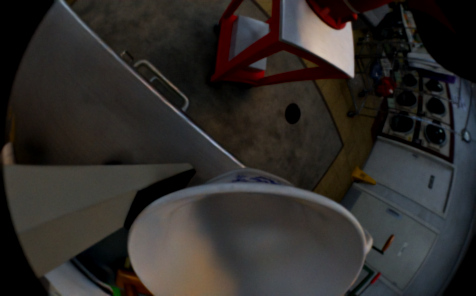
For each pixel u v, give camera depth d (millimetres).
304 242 71
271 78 725
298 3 219
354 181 2338
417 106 1728
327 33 275
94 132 90
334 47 297
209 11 737
